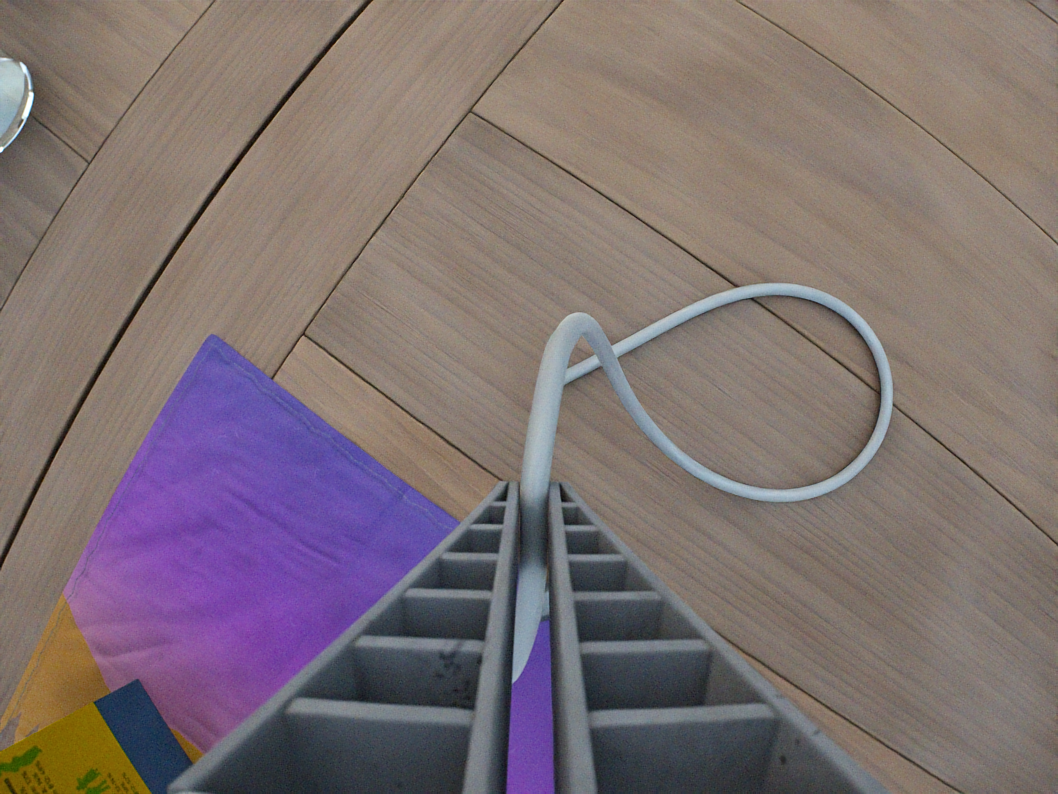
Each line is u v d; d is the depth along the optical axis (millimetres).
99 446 314
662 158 309
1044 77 303
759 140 308
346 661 68
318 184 316
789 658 292
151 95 326
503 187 312
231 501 308
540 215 310
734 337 302
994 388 295
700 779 58
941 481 293
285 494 307
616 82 313
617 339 305
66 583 311
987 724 284
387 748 57
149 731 287
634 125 311
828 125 306
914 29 308
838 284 302
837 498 296
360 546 304
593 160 311
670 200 308
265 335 313
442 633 84
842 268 302
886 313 300
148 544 309
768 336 302
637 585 92
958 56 306
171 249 319
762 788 58
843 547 294
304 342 312
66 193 325
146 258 319
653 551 298
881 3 309
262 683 302
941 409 295
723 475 299
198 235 318
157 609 306
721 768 57
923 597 290
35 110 330
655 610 83
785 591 294
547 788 292
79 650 307
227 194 319
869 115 306
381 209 314
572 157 311
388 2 321
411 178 314
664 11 314
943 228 301
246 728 52
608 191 309
